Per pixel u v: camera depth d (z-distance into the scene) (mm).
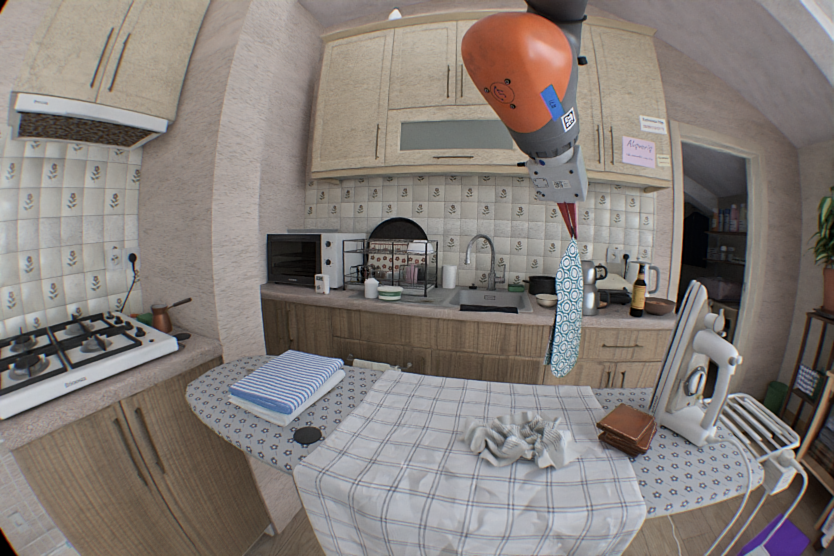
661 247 1578
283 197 1784
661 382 468
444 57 1412
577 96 1302
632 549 756
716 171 2075
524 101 312
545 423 468
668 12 1089
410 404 592
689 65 1346
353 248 1728
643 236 1593
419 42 1423
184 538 438
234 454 745
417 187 1840
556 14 281
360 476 368
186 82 700
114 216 701
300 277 1606
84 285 579
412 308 1303
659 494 288
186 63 660
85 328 435
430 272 1884
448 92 1400
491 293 1684
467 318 1259
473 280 1837
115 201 696
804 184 1147
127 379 419
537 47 257
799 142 1082
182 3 522
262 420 472
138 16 384
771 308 1389
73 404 256
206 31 666
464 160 1460
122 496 307
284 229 1827
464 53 300
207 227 716
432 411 569
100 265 652
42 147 313
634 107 1242
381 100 1506
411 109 1480
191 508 510
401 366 1369
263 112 842
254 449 392
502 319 1230
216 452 673
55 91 221
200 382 551
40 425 151
